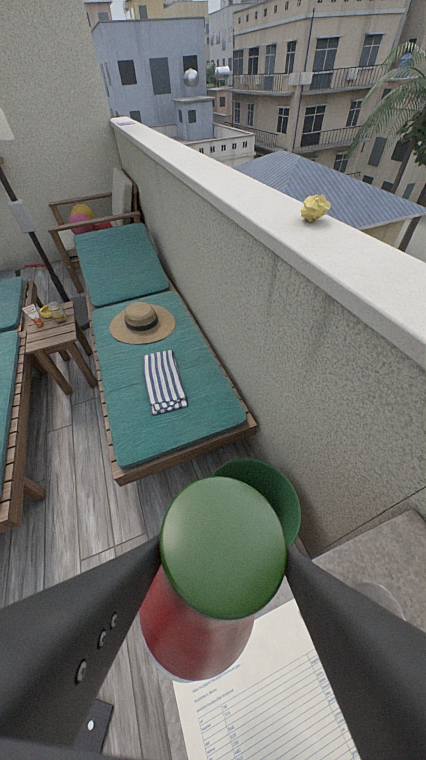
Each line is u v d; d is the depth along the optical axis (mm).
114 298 1823
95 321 1683
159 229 1961
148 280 1897
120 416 1202
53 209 2678
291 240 617
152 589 146
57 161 2529
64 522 1276
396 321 415
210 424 1153
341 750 339
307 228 656
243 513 119
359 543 481
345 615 63
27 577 1143
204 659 137
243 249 847
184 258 1553
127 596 78
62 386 1724
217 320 1328
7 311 1805
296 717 358
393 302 443
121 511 1295
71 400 1757
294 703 365
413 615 416
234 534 112
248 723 357
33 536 1244
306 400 771
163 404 1213
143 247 2011
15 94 2171
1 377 1403
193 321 1697
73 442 1556
